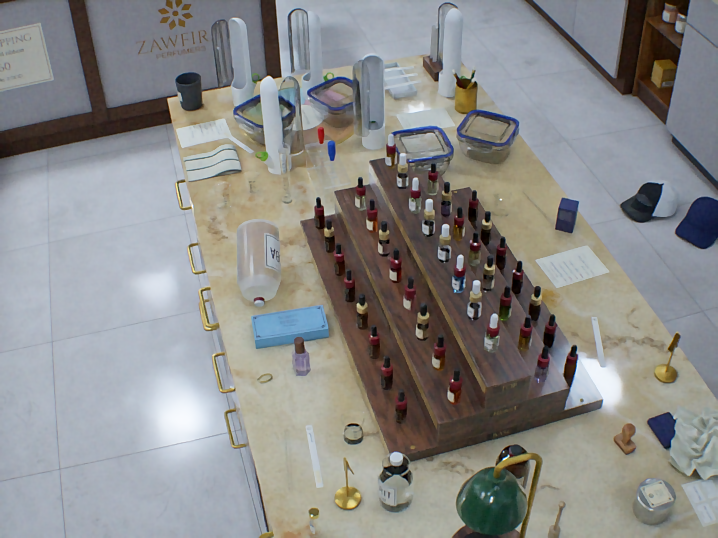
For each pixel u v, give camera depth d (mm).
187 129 2538
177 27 3941
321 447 1686
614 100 4351
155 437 2839
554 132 4133
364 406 1760
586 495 1582
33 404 2945
